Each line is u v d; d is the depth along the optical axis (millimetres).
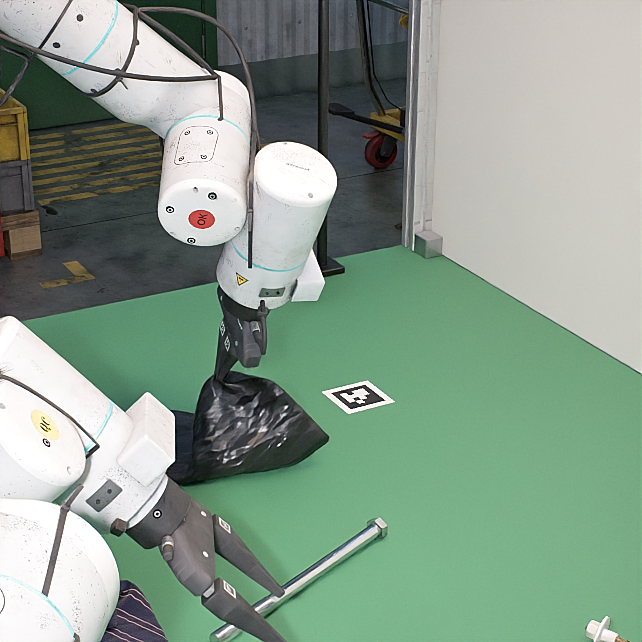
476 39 2424
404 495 1892
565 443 2020
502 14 2347
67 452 1174
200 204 1637
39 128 5766
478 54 2427
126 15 1633
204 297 2468
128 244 4649
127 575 1726
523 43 2313
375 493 1897
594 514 1854
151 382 2181
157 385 2172
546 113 2296
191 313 2408
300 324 2371
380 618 1652
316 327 2361
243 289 1741
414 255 2645
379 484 1917
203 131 1678
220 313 2409
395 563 1751
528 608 1671
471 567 1745
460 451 1997
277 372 2213
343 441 2021
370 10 6277
